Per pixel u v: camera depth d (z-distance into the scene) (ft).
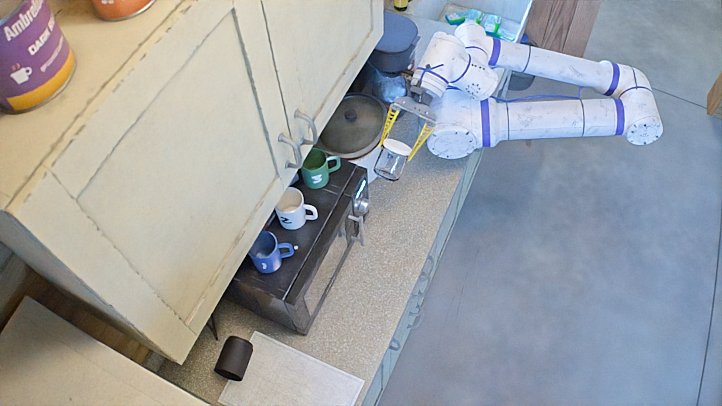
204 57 2.676
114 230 2.463
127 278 2.642
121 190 2.420
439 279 8.741
